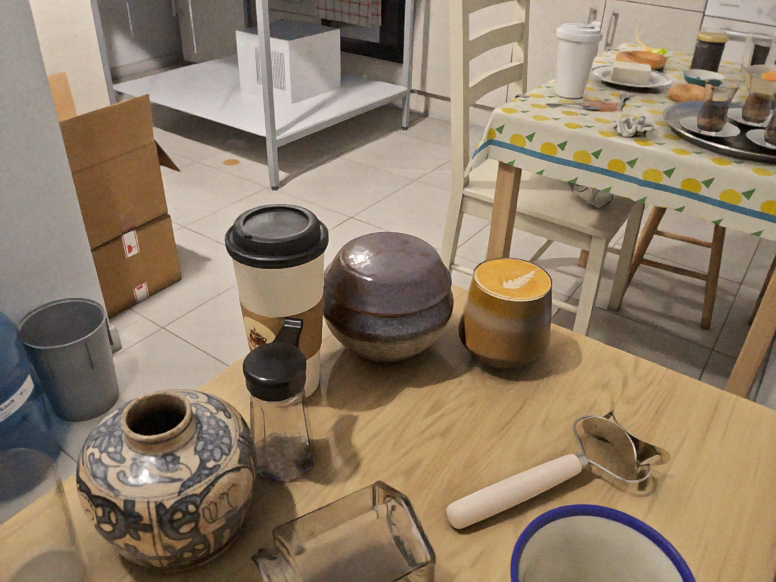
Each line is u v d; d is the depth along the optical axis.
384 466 0.519
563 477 0.492
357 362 0.627
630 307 2.043
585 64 1.329
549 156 1.266
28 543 0.448
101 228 1.793
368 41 3.449
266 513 0.478
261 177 2.811
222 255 2.248
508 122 1.293
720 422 0.569
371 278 0.557
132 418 0.421
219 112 2.838
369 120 3.476
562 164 1.258
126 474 0.394
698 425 0.565
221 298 2.026
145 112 1.779
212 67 3.471
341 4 3.350
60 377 1.470
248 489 0.430
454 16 1.478
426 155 3.075
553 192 1.675
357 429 0.553
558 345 0.658
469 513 0.462
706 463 0.528
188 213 2.508
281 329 0.497
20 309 1.522
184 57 4.287
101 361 1.521
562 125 1.233
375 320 0.563
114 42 3.957
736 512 0.487
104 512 0.388
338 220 2.489
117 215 1.825
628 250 1.903
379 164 2.966
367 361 0.629
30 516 0.467
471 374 0.617
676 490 0.504
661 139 1.184
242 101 2.977
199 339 1.849
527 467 0.522
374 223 2.475
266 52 2.386
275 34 2.905
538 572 0.357
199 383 1.694
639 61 1.591
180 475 0.396
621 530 0.343
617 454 0.535
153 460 0.400
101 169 1.731
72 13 1.933
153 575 0.432
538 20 2.904
